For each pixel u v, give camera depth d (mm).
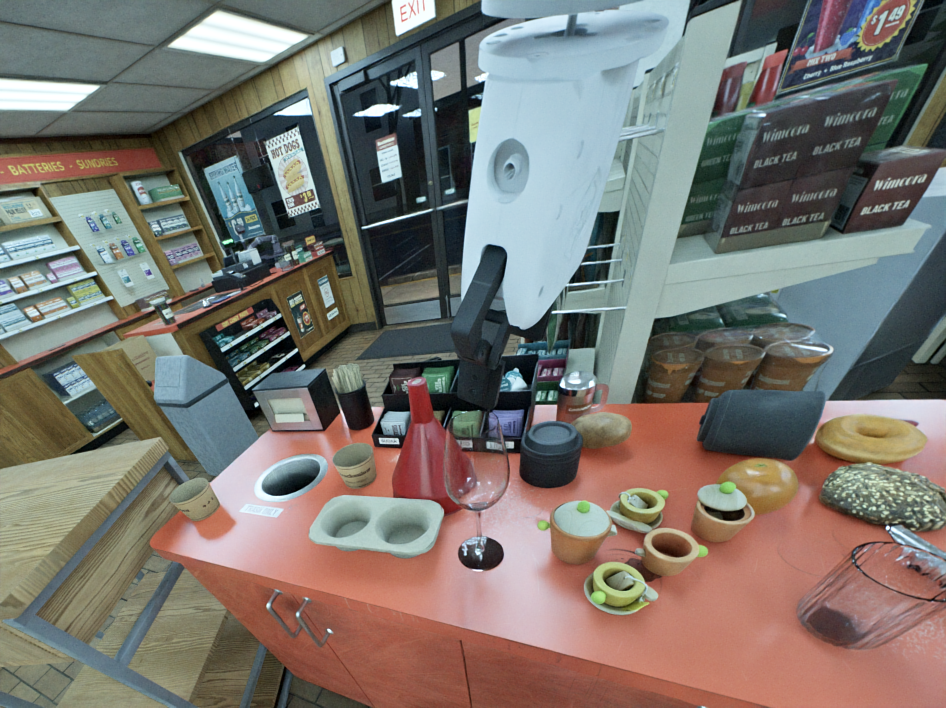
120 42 2250
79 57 2281
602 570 436
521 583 490
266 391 922
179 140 3969
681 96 480
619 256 1130
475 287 187
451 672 651
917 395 1733
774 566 430
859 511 440
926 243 1296
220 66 2976
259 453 946
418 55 2908
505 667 547
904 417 550
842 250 531
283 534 681
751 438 518
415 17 2721
